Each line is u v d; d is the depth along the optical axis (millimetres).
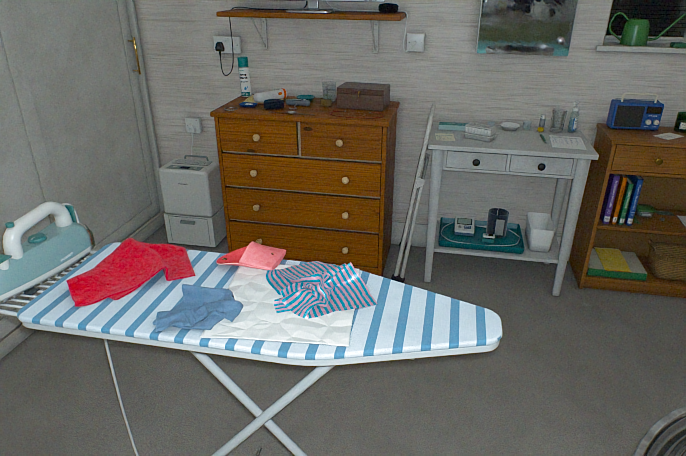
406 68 2728
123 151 2943
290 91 2899
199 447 1795
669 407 1977
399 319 1023
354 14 2428
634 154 2387
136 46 2930
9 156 2148
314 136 2510
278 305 1059
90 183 2694
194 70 2954
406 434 1852
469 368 2166
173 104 3067
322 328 993
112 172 2863
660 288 2653
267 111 2559
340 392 2036
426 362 2197
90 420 1900
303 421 1903
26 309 1045
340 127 2466
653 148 2360
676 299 2640
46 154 2334
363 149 2491
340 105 2623
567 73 2590
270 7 2728
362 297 1089
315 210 2680
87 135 2639
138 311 1041
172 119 3110
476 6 2541
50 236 1200
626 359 2224
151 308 1051
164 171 2927
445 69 2693
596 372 2149
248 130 2562
